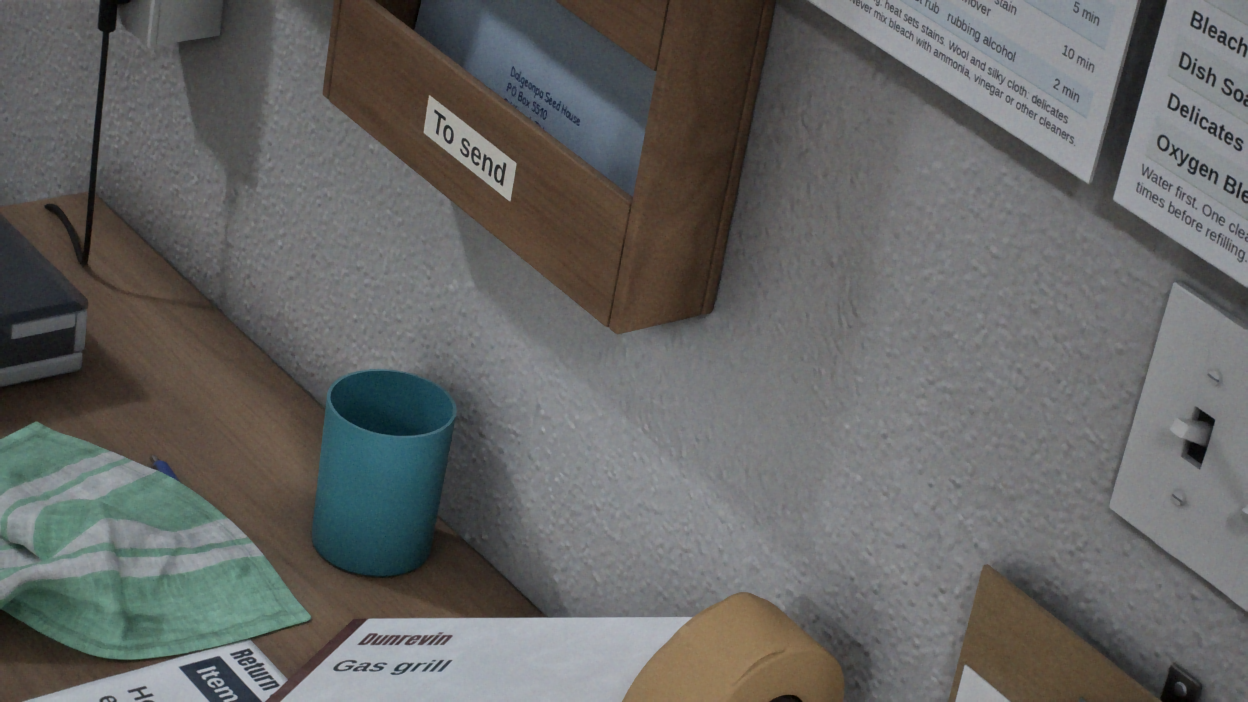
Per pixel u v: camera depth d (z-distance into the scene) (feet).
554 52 5.245
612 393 5.374
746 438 5.097
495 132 5.147
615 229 4.931
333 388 5.627
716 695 4.704
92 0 6.618
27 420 5.940
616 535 5.446
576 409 5.470
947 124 4.570
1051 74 4.300
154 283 6.469
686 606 5.320
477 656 5.259
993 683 4.650
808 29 4.779
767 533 5.101
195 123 6.363
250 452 5.972
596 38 5.155
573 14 5.196
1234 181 4.070
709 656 4.746
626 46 4.817
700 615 4.799
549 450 5.562
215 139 6.310
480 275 5.632
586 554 5.531
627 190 5.131
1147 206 4.203
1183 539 4.324
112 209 6.727
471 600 5.666
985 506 4.663
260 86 6.127
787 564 5.074
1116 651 4.497
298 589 5.606
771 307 4.980
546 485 5.591
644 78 5.070
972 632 4.665
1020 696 4.607
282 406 6.135
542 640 5.260
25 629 5.369
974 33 4.406
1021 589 4.634
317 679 5.320
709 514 5.218
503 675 5.163
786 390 4.990
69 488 5.706
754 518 5.121
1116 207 4.328
